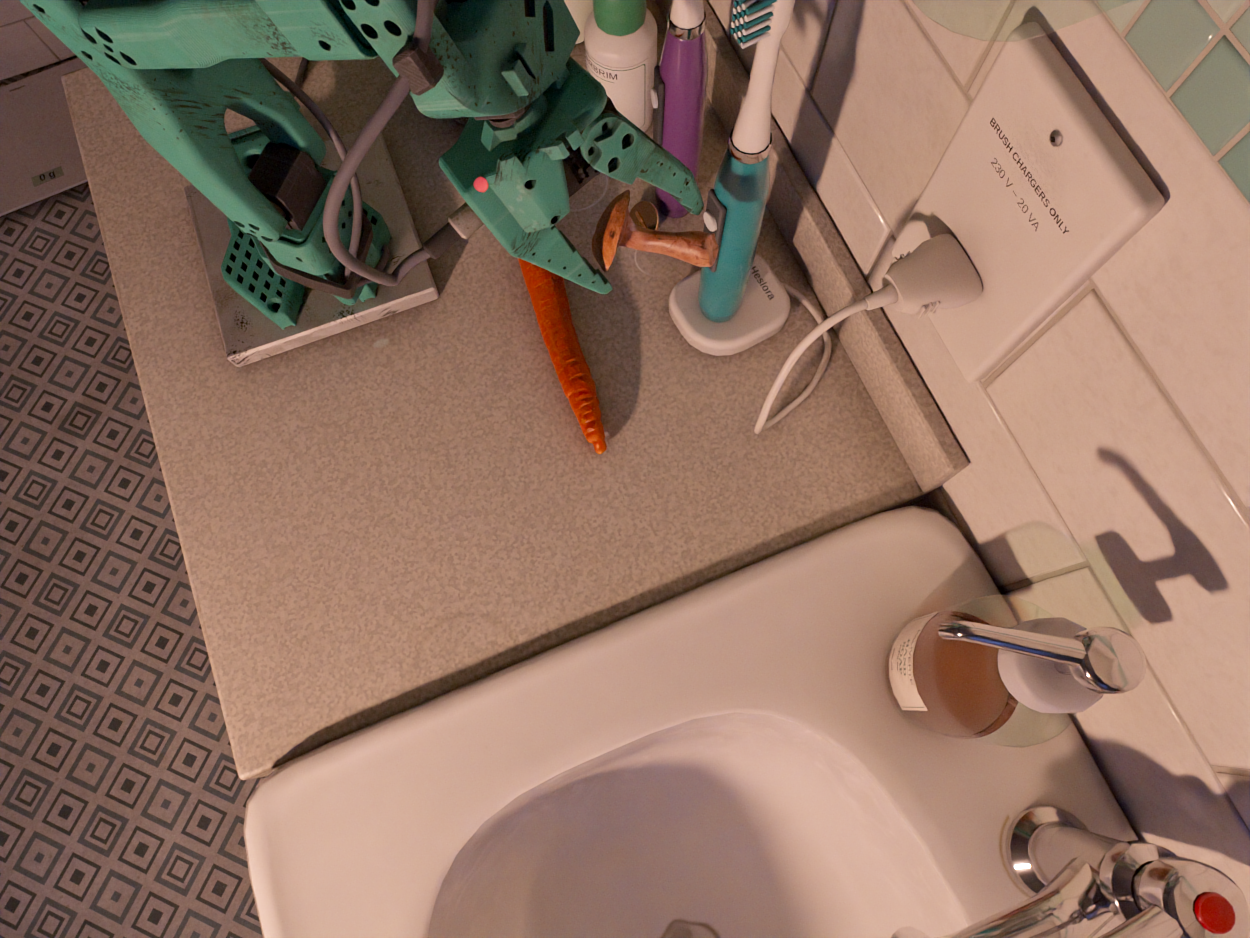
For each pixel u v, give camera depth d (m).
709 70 0.557
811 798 0.546
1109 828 0.427
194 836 1.219
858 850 0.529
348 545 0.492
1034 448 0.384
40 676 1.294
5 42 1.578
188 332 0.537
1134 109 0.261
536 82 0.273
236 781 1.240
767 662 0.461
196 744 1.257
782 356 0.521
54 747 1.262
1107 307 0.307
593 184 0.562
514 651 0.471
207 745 1.256
